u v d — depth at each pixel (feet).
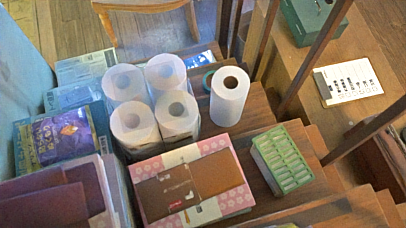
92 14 6.788
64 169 2.241
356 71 3.741
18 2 6.895
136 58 6.417
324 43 2.564
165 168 2.632
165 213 2.440
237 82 3.235
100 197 2.136
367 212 2.218
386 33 6.682
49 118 2.980
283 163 2.670
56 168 2.174
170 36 6.610
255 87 4.016
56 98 4.144
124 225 2.274
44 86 4.544
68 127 2.929
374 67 3.778
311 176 2.642
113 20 6.738
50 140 2.877
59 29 6.648
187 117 2.668
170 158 2.662
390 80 3.719
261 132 3.109
